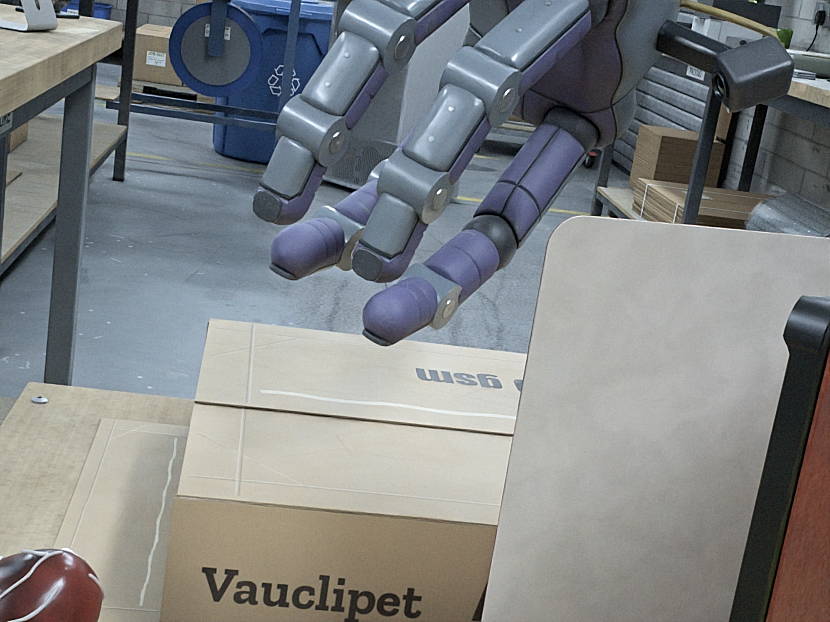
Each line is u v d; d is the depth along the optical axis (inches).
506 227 20.70
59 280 84.68
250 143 242.11
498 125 17.96
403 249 17.63
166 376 123.08
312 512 17.91
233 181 222.97
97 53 73.80
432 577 18.34
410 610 18.45
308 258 19.39
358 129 226.32
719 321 14.81
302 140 18.08
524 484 14.76
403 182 17.42
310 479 18.82
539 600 15.27
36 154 172.39
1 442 24.10
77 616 15.72
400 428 21.38
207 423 20.35
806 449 11.60
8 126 58.75
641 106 298.87
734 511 15.63
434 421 21.79
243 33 215.55
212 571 18.01
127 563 20.25
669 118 274.69
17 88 53.20
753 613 12.10
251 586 18.13
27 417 25.42
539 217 20.96
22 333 129.17
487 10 21.52
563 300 14.21
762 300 14.88
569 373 14.50
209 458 19.03
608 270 14.25
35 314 135.64
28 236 133.93
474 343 148.97
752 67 19.53
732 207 184.02
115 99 214.27
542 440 14.65
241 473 18.67
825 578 13.02
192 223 187.21
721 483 15.46
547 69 18.31
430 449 20.66
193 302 148.35
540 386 14.45
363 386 23.00
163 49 288.27
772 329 15.03
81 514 21.65
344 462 19.62
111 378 120.42
